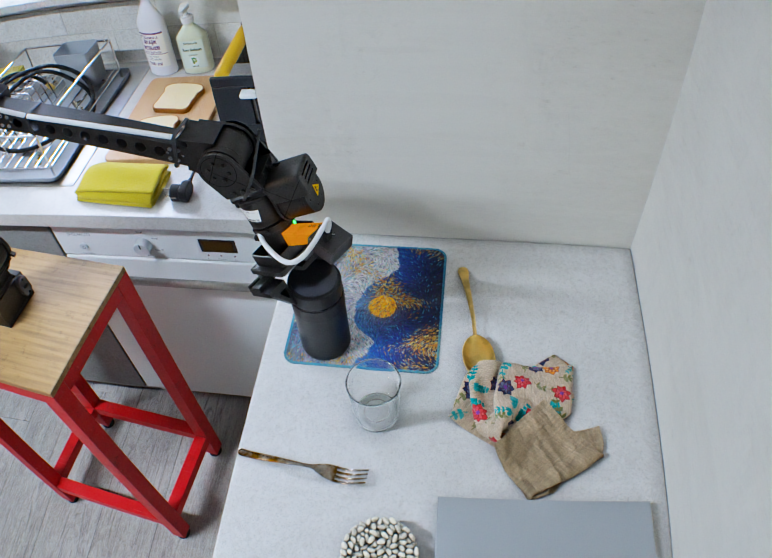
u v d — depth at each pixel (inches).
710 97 29.97
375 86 37.10
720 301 28.36
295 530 33.19
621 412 36.65
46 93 58.78
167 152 31.02
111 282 48.21
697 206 31.89
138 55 65.32
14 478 72.50
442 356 39.88
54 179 52.77
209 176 31.09
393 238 46.52
